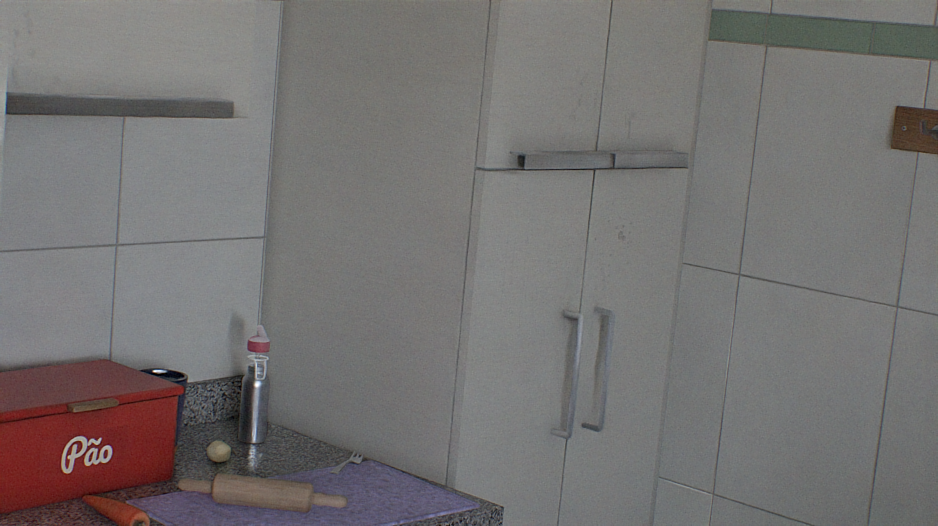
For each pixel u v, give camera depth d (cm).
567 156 241.0
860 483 259.3
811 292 263.5
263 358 267.7
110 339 245.0
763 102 267.8
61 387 218.8
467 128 233.6
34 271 232.3
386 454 248.8
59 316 236.9
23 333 232.7
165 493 221.4
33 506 209.8
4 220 226.9
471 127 233.0
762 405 271.1
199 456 240.8
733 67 271.4
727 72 272.3
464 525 223.6
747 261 271.6
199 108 207.1
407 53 241.1
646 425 276.8
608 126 253.3
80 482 215.0
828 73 259.2
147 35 202.9
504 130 234.0
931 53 247.0
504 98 232.7
